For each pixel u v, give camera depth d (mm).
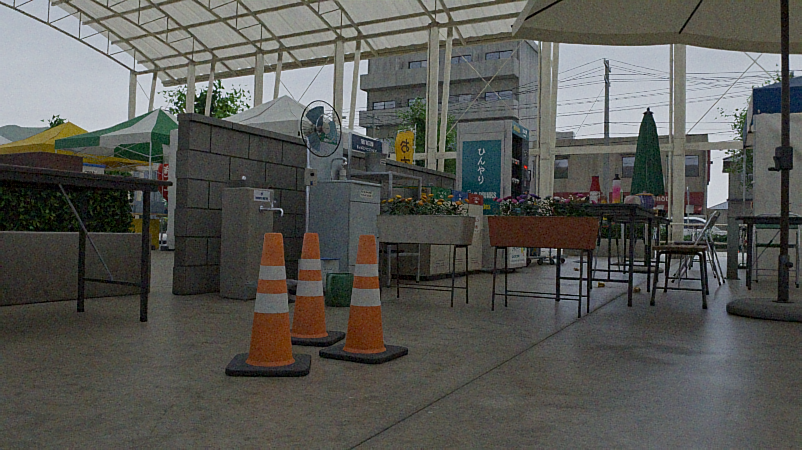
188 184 4117
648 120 8150
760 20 5020
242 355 2135
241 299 3958
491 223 3706
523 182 7620
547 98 15169
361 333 2250
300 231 5232
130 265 4033
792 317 3436
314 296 2552
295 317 2558
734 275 7048
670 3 4897
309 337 2520
